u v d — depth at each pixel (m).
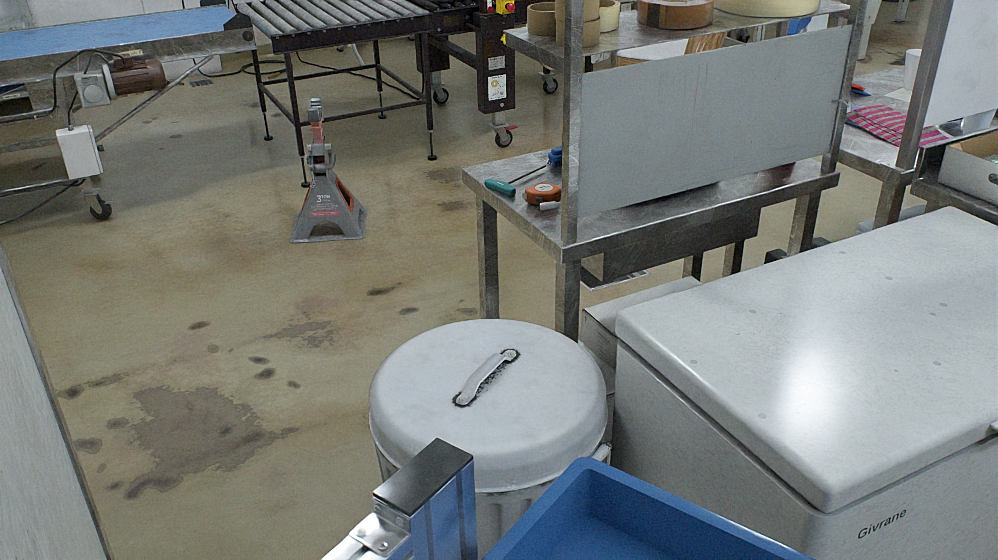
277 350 2.946
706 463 1.406
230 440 2.547
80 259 3.547
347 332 3.033
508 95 4.350
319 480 2.393
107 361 2.911
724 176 1.881
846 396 1.322
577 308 1.869
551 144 4.543
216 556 2.165
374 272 3.400
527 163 2.123
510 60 4.265
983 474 1.369
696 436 1.413
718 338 1.465
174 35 3.746
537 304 3.167
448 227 3.727
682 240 2.008
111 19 4.044
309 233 3.638
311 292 3.277
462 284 3.304
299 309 3.173
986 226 1.801
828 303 1.554
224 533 2.231
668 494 0.814
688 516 0.794
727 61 1.738
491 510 1.493
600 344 2.367
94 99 3.548
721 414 1.334
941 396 1.317
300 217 3.650
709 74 1.731
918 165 1.974
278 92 5.409
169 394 2.746
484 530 1.517
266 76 5.711
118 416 2.655
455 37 6.469
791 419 1.278
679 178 1.820
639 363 1.518
